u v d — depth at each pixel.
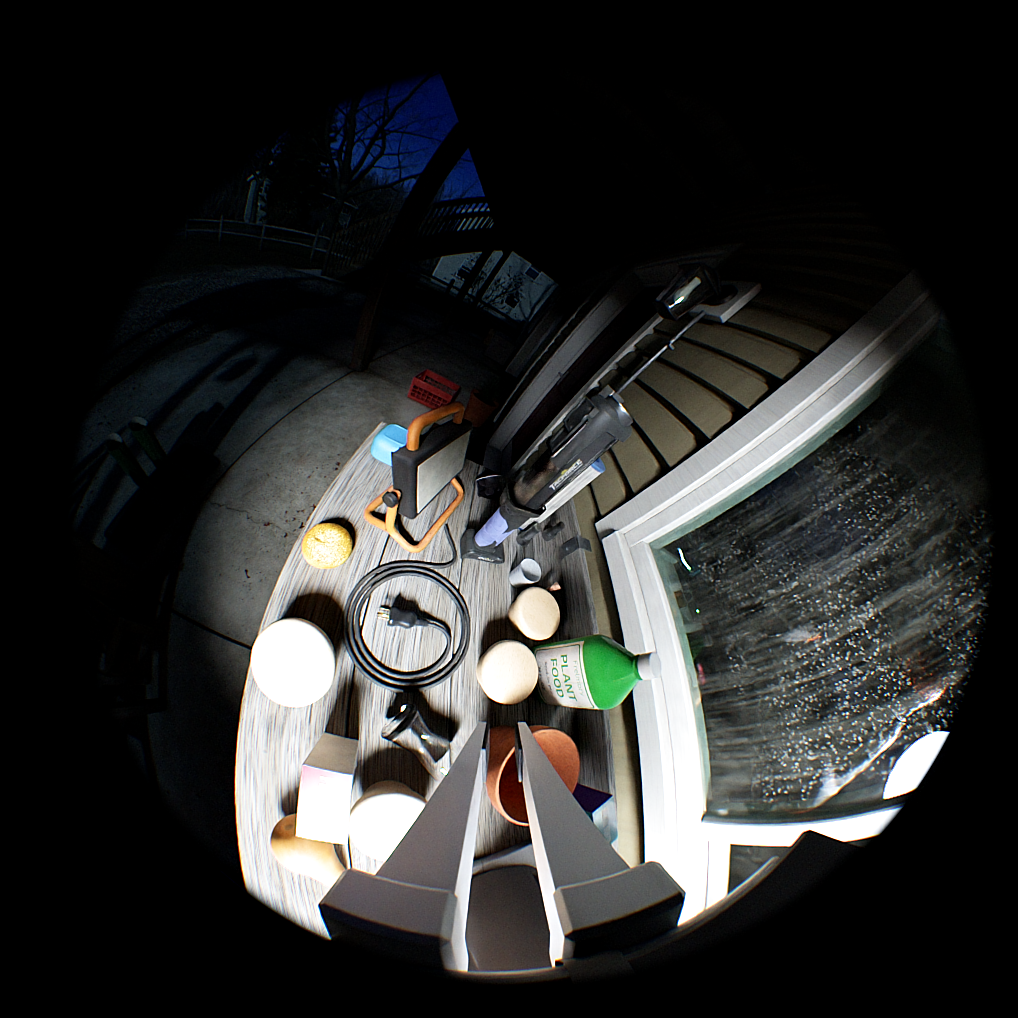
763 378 0.261
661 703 0.266
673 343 0.486
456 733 0.214
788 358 0.199
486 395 1.932
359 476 0.323
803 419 0.191
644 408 0.536
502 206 1.134
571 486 0.404
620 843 0.143
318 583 0.210
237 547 0.487
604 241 1.268
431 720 0.208
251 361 0.700
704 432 0.363
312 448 0.950
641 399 0.556
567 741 0.203
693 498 0.369
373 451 0.354
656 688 0.279
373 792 0.093
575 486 0.403
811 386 0.162
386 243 0.659
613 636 0.412
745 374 0.289
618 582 0.427
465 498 0.462
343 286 2.213
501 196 0.925
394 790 0.105
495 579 0.403
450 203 1.519
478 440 2.080
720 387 0.338
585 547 0.519
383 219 1.428
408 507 0.263
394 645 0.239
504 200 1.032
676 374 0.471
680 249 0.496
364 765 0.125
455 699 0.244
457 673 0.269
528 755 0.062
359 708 0.166
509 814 0.114
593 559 0.540
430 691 0.232
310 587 0.200
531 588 0.373
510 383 3.754
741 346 0.292
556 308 3.000
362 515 0.298
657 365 0.533
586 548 0.520
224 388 0.517
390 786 0.117
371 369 1.614
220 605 0.347
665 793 0.160
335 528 0.235
